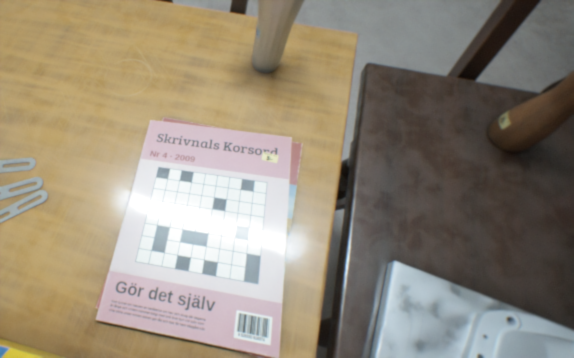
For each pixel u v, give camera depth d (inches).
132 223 16.26
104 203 17.15
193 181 17.02
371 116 18.86
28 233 16.71
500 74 55.60
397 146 17.96
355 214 16.50
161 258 15.44
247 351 13.61
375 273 15.26
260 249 15.34
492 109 18.58
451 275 15.03
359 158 17.80
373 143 18.12
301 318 14.29
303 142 17.96
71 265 15.88
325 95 19.19
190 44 21.57
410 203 16.57
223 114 19.06
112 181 17.66
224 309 14.34
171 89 20.07
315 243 15.62
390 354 13.36
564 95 14.41
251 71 20.29
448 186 16.82
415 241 15.76
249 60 20.68
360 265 15.45
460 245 15.56
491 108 18.61
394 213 16.40
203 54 21.12
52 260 16.04
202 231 15.87
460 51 58.20
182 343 14.17
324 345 28.00
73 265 15.88
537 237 15.51
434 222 16.09
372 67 20.36
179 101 19.65
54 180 17.90
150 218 16.31
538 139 16.21
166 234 15.92
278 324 13.96
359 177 17.32
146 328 14.21
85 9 23.65
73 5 23.92
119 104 19.83
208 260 15.27
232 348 13.69
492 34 18.23
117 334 14.47
